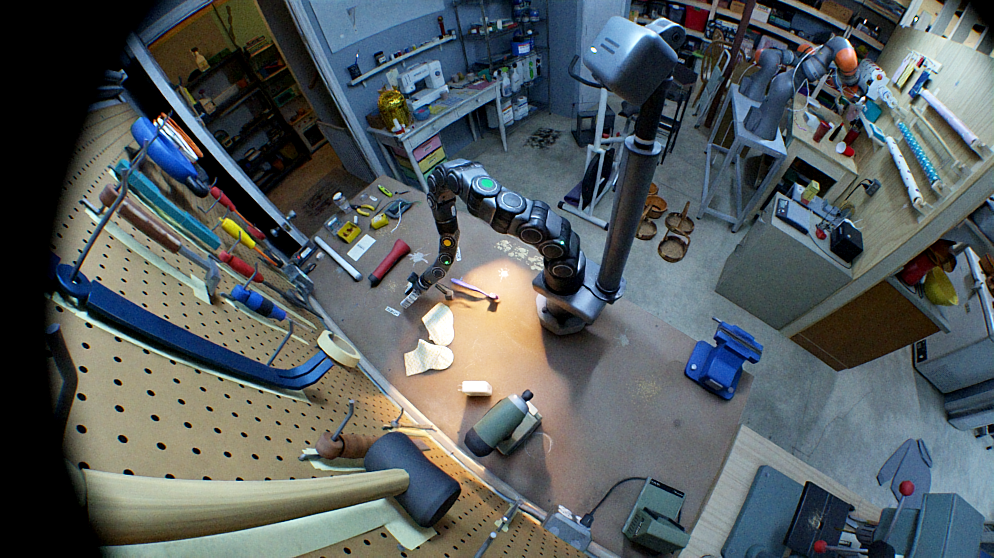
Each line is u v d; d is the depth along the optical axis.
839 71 0.932
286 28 1.187
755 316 1.844
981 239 0.497
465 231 1.001
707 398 0.740
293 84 2.310
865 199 1.208
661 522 0.506
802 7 2.300
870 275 1.034
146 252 0.143
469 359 0.793
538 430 0.710
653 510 0.595
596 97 3.063
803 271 1.327
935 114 0.620
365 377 0.596
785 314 1.640
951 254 1.430
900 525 0.237
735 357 0.687
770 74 1.579
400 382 0.759
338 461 0.233
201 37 1.010
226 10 1.043
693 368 0.756
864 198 1.222
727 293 1.863
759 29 3.274
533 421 0.658
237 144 1.943
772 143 1.480
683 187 2.430
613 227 0.474
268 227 1.449
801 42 2.751
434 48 1.733
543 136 2.784
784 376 1.648
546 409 0.734
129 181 0.135
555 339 0.820
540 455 0.682
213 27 1.052
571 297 0.664
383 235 1.007
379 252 0.969
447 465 0.482
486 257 0.947
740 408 0.723
